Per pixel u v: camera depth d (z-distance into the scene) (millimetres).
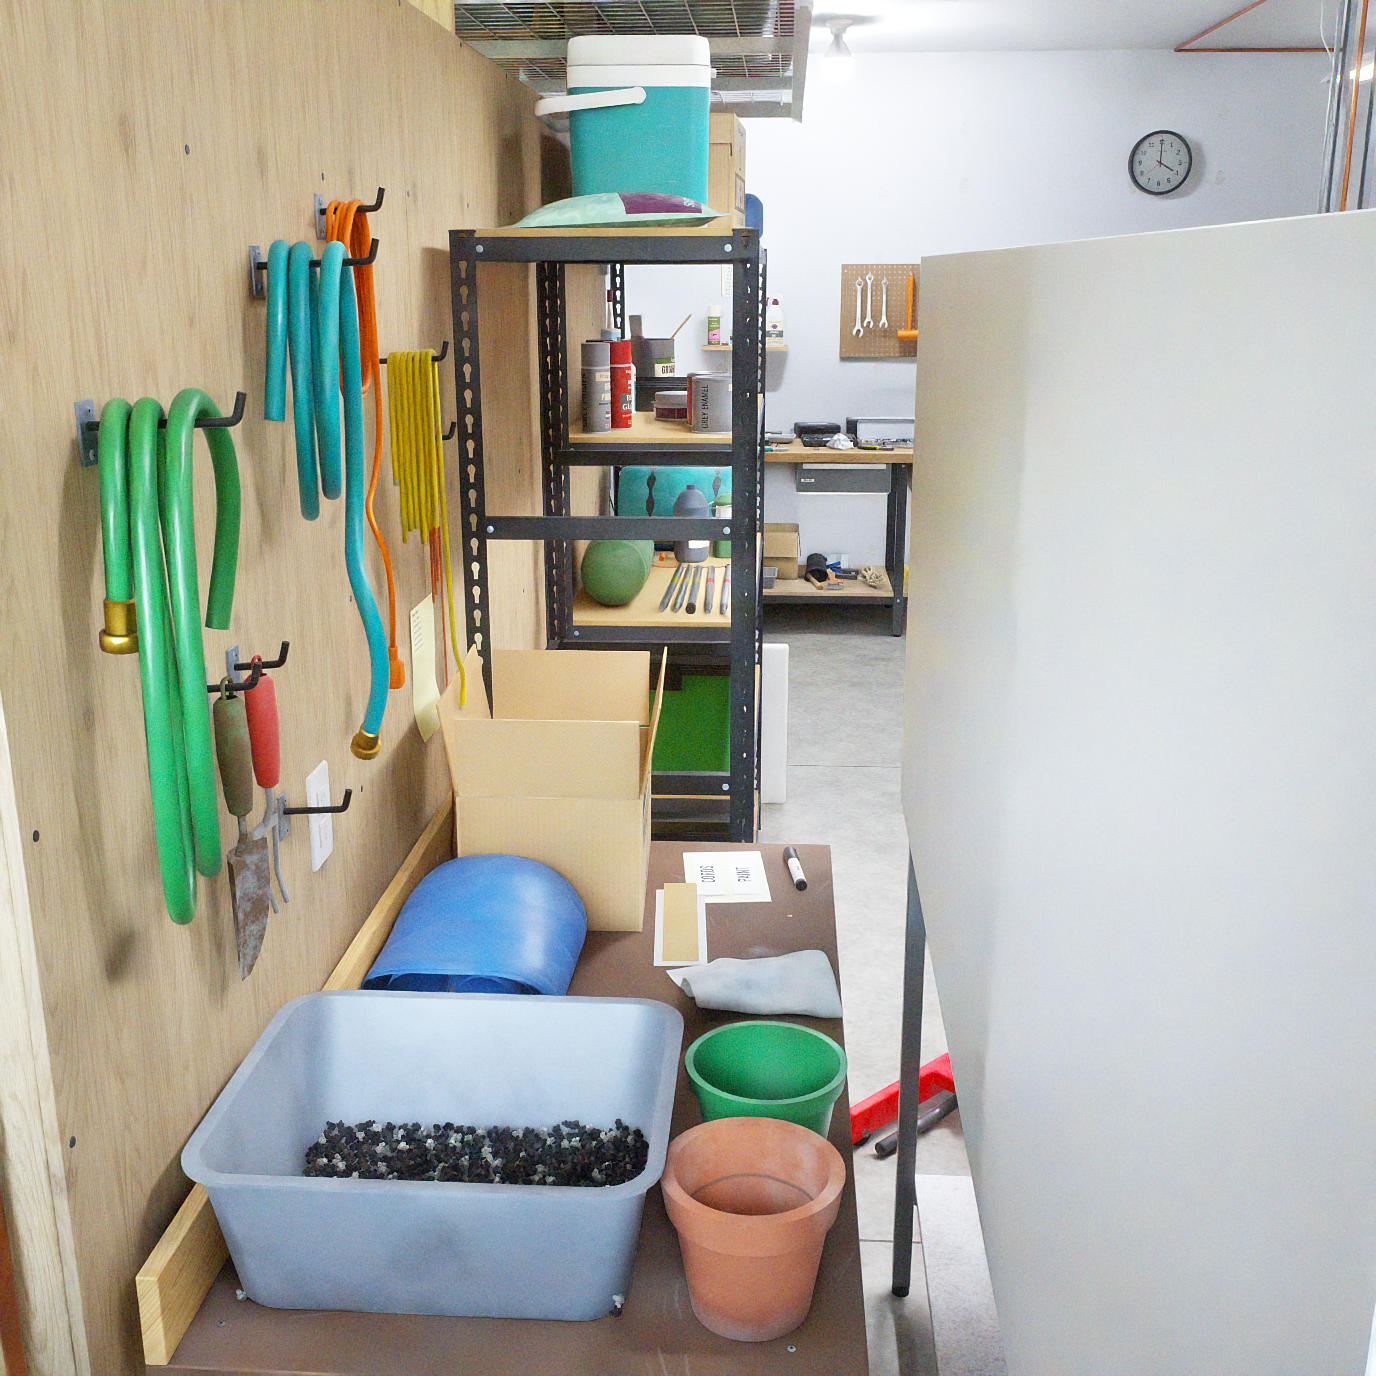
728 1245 1208
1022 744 1124
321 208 1707
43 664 1088
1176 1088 661
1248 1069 558
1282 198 7304
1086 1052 862
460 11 3349
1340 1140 464
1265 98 7188
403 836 2139
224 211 1425
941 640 1764
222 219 1420
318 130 1705
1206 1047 615
